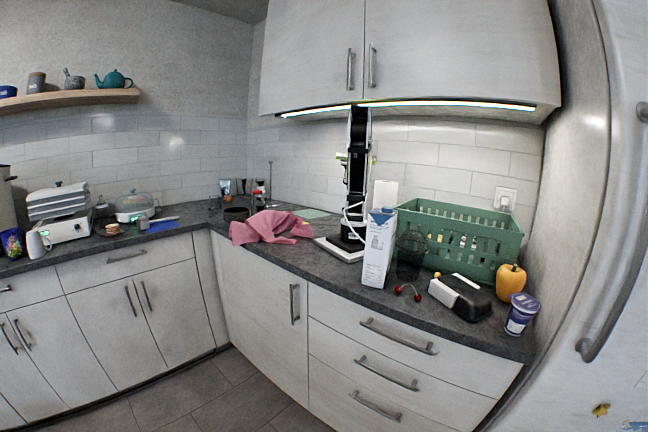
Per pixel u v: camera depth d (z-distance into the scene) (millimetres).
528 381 294
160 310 915
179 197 1424
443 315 448
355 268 669
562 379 226
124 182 1098
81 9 497
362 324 529
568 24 231
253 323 980
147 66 1009
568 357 224
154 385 904
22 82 393
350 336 606
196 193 1523
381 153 1074
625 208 158
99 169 951
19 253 392
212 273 1132
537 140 634
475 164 815
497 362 355
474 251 575
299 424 871
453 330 399
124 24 771
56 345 472
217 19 1241
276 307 816
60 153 727
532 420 255
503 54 413
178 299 991
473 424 391
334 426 775
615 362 155
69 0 397
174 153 1329
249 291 929
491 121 735
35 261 421
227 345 1328
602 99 183
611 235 179
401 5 537
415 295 507
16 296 341
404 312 467
